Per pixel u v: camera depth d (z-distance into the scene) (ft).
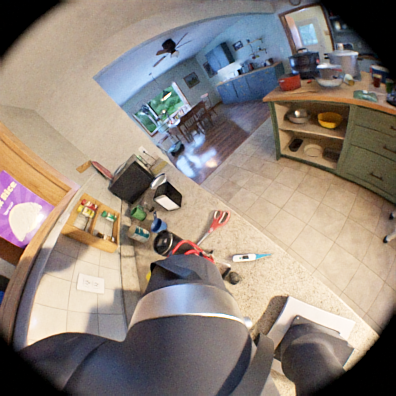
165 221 2.246
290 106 3.524
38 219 0.617
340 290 1.432
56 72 1.631
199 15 2.322
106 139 3.804
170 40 4.346
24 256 0.275
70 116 2.796
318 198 3.011
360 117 1.103
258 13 2.590
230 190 5.521
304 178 3.653
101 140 3.732
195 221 1.826
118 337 0.797
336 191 2.671
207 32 5.452
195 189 2.284
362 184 1.887
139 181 3.402
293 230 3.085
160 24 2.240
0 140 0.360
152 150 4.835
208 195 1.990
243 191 5.059
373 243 1.284
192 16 2.302
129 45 2.399
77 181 2.364
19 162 0.565
